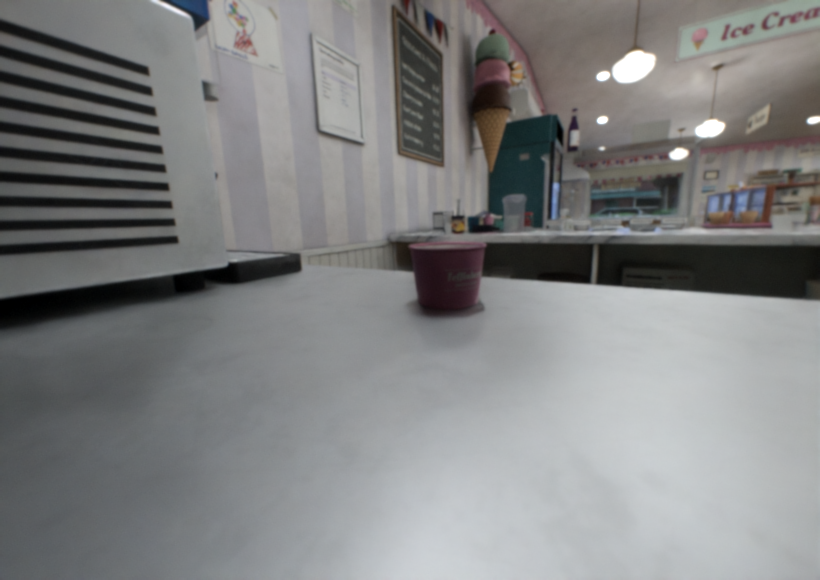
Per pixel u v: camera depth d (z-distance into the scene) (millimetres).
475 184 3173
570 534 86
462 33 2664
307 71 1350
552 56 4588
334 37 1466
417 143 2147
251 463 115
